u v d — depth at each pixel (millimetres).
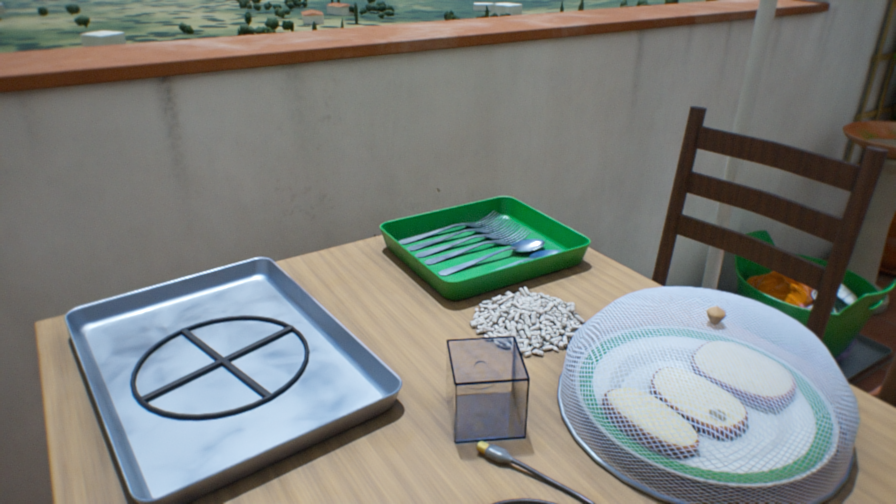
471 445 658
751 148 1302
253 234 1261
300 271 998
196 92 1105
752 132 2057
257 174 1219
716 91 1878
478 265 1009
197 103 1113
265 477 618
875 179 1117
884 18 2231
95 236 1104
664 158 1865
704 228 1414
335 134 1275
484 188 1537
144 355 781
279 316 872
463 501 593
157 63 1042
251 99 1160
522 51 1446
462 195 1509
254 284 952
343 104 1260
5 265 1046
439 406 712
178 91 1089
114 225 1114
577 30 1490
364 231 1398
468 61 1379
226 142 1165
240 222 1237
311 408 703
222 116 1144
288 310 886
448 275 979
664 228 1480
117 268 1144
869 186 1122
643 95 1716
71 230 1080
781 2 2000
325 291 942
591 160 1702
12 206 1020
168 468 623
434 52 1326
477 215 1160
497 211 1180
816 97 2185
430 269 920
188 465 627
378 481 614
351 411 659
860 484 612
